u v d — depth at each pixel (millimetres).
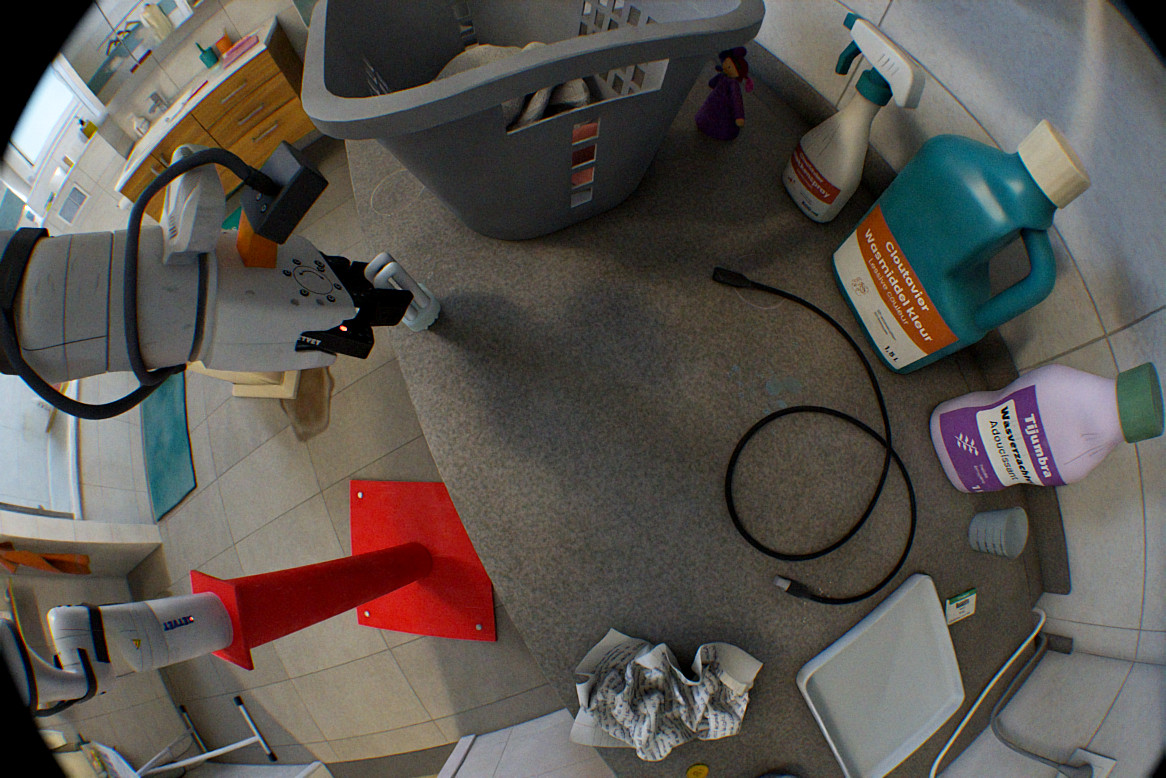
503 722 1065
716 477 340
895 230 267
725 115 385
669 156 409
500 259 378
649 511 334
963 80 200
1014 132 184
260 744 940
